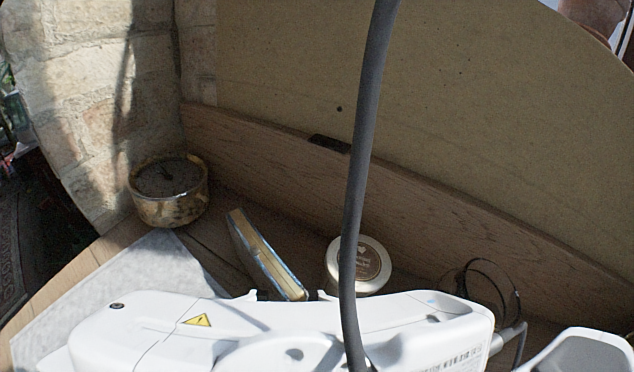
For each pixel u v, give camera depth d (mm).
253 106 217
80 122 138
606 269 101
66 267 133
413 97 146
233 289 189
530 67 88
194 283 179
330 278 153
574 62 65
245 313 87
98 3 89
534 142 113
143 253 186
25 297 385
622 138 60
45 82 81
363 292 142
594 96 66
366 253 171
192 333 63
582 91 71
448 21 101
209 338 62
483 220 155
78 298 115
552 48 71
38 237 687
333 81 166
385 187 185
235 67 196
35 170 448
